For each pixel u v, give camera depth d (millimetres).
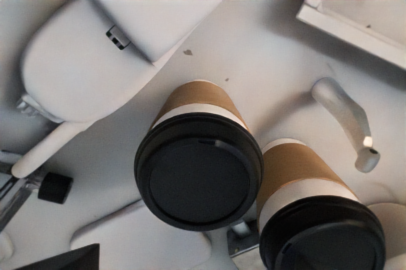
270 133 278
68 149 282
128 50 207
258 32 244
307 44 248
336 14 236
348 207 187
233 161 165
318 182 205
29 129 275
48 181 272
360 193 302
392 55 227
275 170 231
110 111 225
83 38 204
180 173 169
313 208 186
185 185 172
